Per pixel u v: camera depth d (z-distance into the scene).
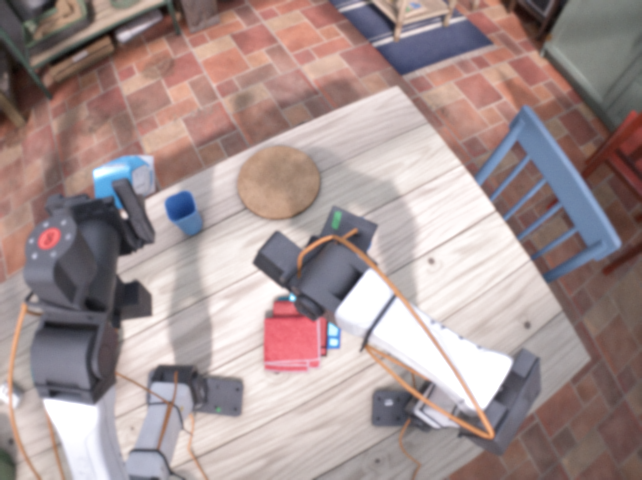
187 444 0.742
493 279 0.877
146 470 0.469
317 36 2.171
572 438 1.407
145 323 0.830
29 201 1.779
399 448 0.747
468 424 0.352
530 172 1.869
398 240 0.908
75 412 0.327
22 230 1.719
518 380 0.373
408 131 1.019
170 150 1.878
